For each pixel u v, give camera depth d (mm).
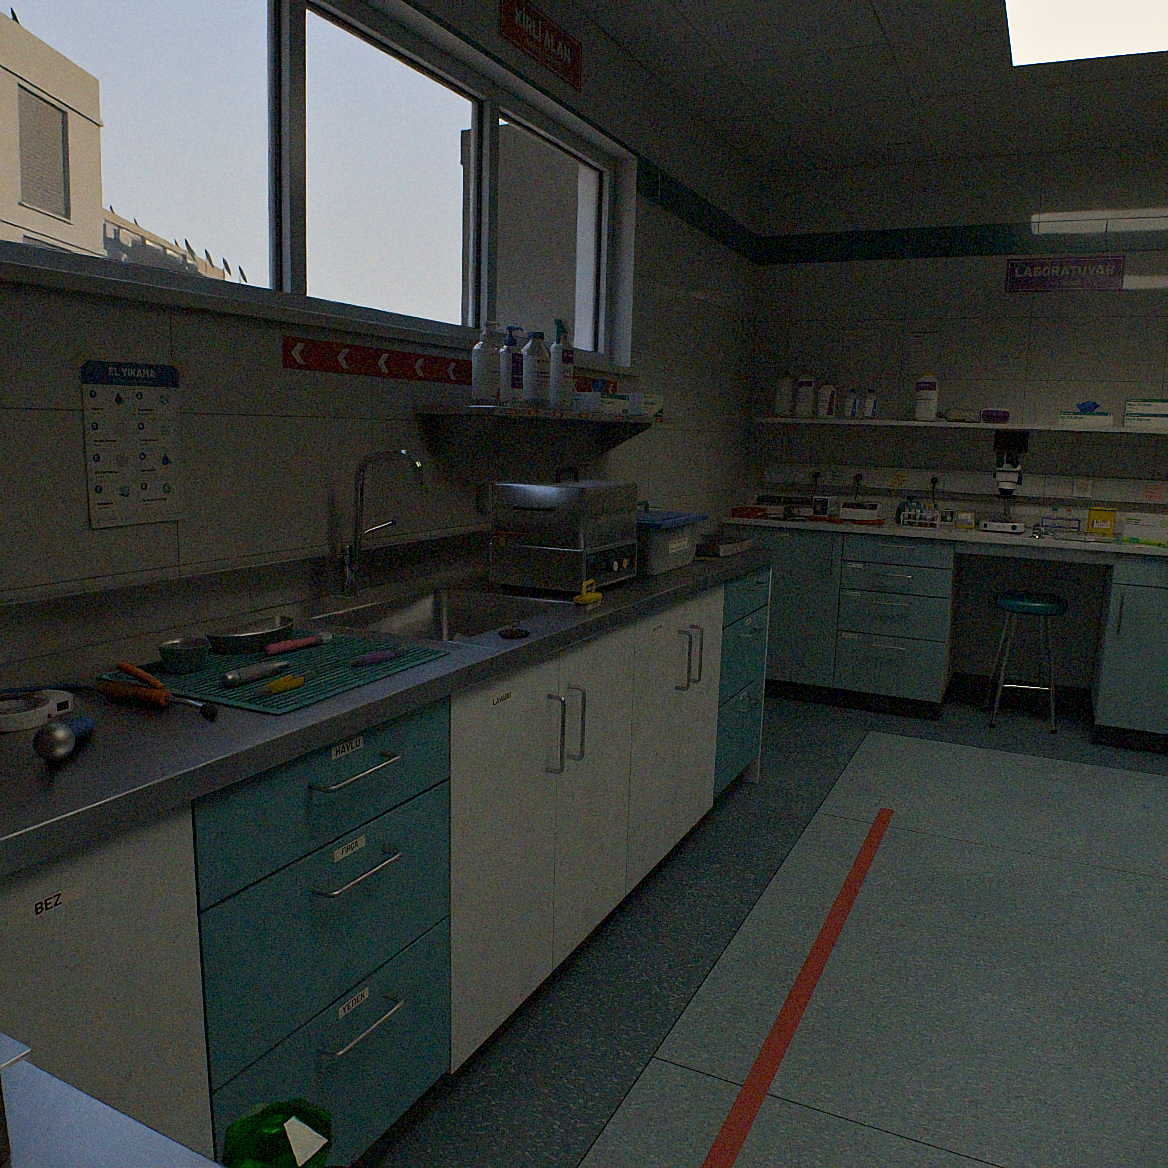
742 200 4720
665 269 3912
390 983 1537
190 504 1861
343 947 1419
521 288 3154
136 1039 1083
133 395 1716
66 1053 999
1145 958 2377
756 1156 1692
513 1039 2014
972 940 2461
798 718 4404
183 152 1908
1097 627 4490
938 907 2637
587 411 2970
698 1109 1813
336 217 2332
